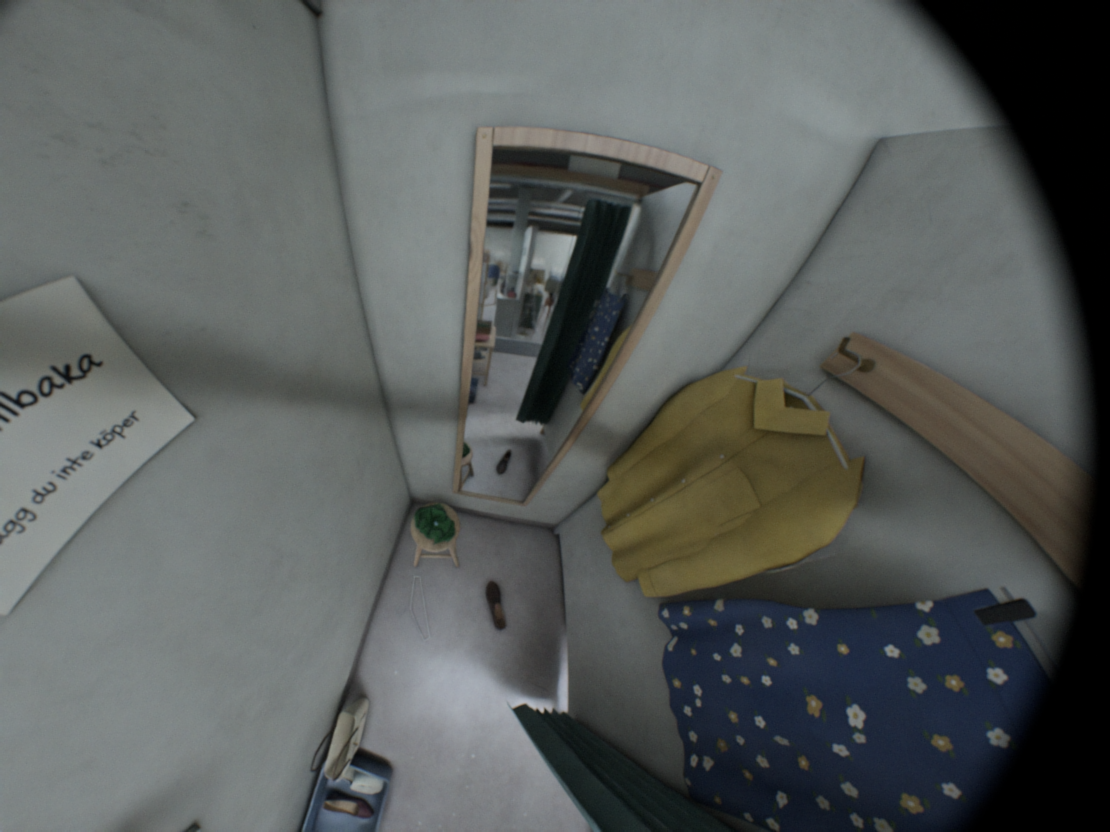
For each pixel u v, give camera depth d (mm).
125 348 138
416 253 460
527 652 974
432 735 710
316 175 292
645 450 643
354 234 441
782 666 146
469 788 544
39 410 75
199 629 234
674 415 529
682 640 351
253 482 348
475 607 1157
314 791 477
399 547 1418
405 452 1157
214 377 252
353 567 812
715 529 363
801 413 212
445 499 1506
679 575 421
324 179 312
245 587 332
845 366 155
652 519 564
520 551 1398
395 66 181
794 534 199
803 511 192
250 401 321
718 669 238
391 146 292
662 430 572
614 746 415
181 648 200
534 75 170
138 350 152
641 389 577
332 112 242
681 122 154
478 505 1463
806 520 185
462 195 350
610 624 692
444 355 671
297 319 380
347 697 806
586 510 1116
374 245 458
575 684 738
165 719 145
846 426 162
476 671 920
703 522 402
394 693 839
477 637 1041
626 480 727
